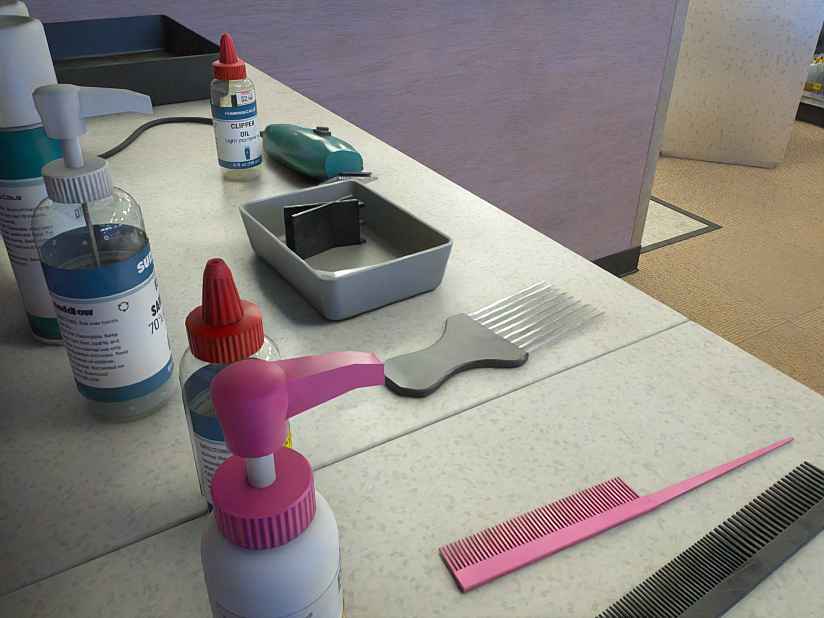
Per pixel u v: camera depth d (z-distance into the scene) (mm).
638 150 2186
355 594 309
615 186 2206
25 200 413
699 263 2520
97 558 323
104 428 398
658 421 410
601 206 2214
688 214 2874
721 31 3112
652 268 2482
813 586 316
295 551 210
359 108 1617
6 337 473
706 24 3117
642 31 1970
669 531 341
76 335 369
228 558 208
